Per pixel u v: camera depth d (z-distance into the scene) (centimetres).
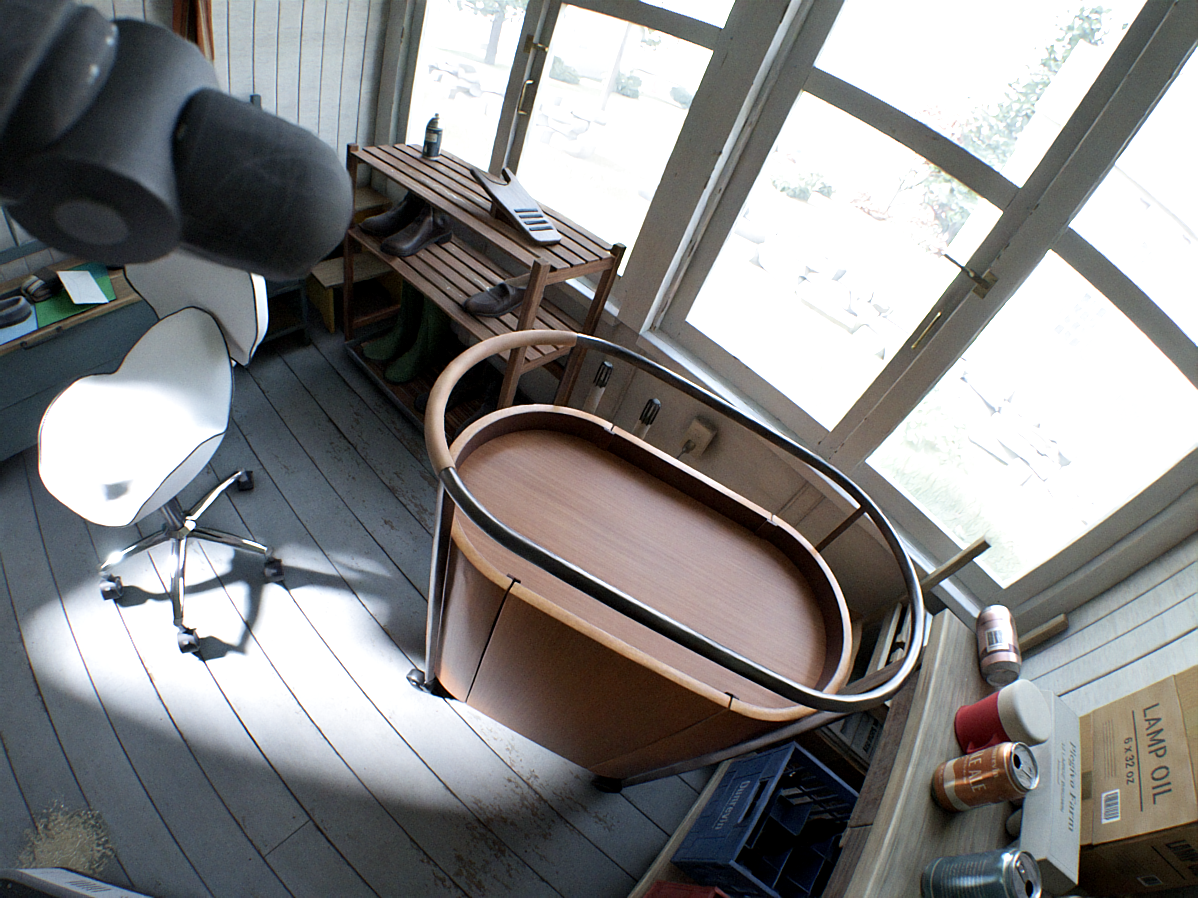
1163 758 35.5
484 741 113.1
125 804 72.8
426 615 129.3
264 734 95.7
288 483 140.1
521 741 115.4
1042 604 95.9
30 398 96.9
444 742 109.5
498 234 112.0
